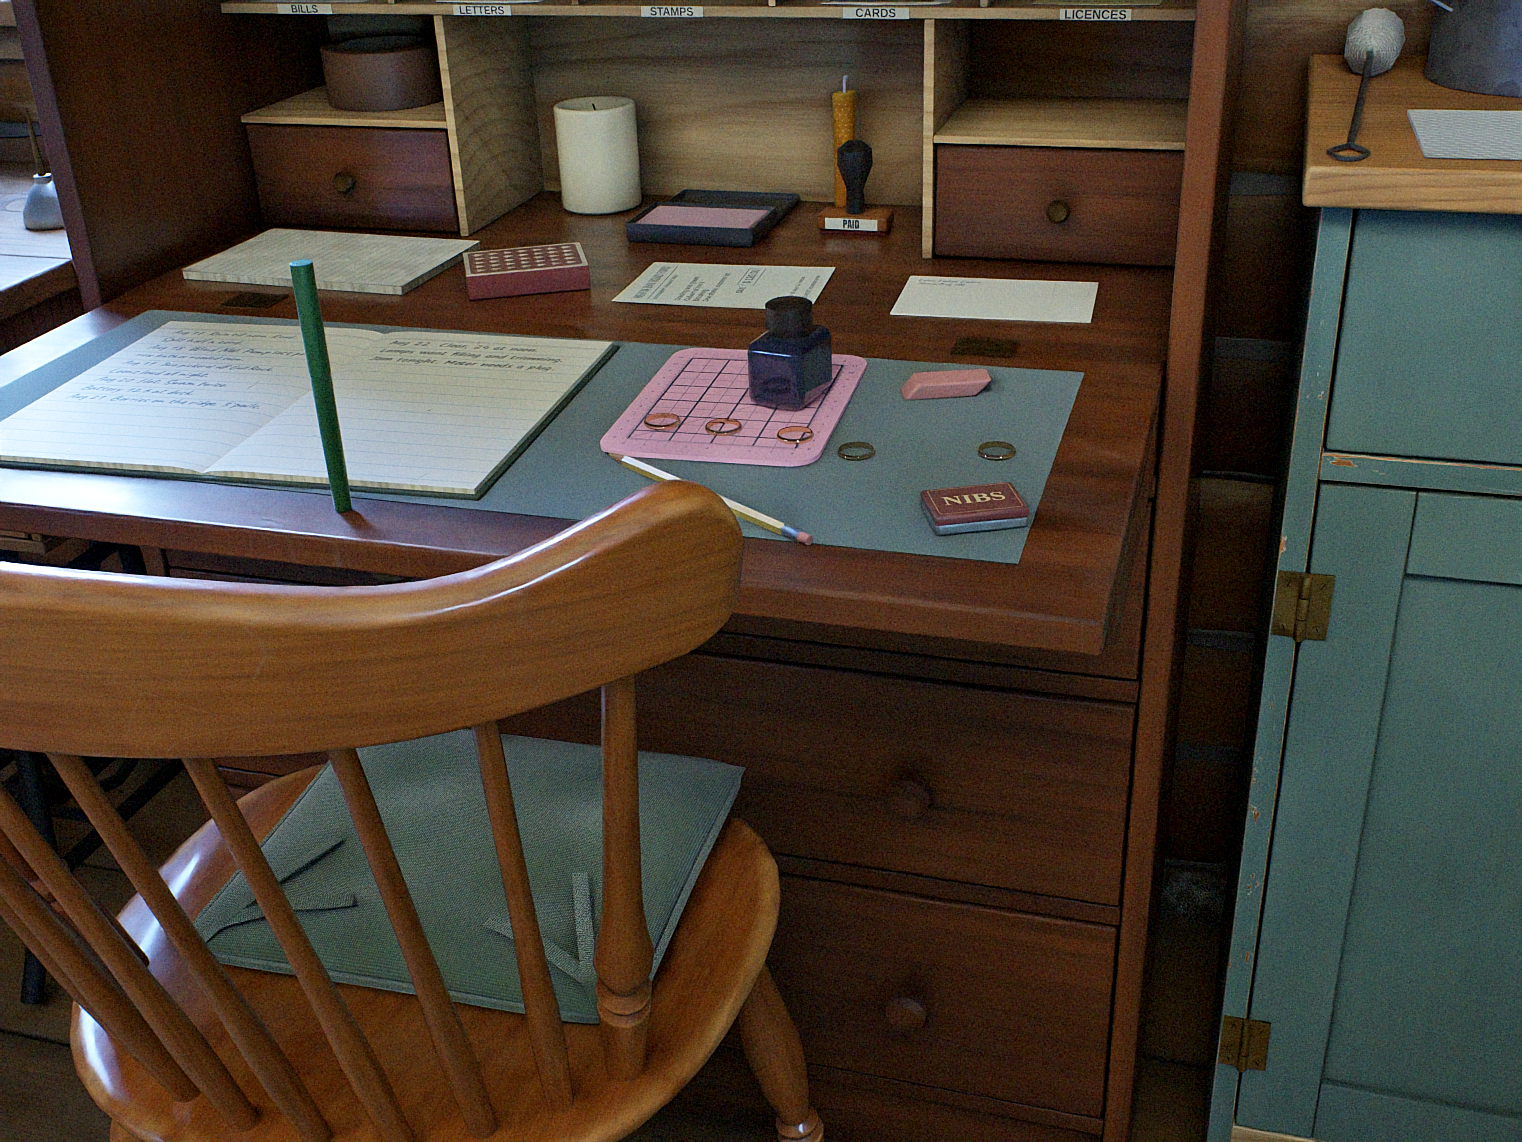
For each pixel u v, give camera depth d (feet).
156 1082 3.040
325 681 1.969
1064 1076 4.317
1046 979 4.185
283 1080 2.713
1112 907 4.031
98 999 2.740
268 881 2.280
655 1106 2.969
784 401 3.200
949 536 2.729
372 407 3.308
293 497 2.980
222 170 4.493
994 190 4.018
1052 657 3.750
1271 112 4.314
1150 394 3.259
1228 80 3.250
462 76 4.375
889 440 3.100
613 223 4.572
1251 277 4.523
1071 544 2.689
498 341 3.638
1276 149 4.366
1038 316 3.701
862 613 2.577
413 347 3.622
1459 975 3.959
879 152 4.593
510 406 3.287
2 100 5.486
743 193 4.725
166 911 2.355
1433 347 3.281
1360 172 3.111
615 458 3.050
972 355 3.494
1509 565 3.439
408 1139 2.869
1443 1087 4.123
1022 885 4.072
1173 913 5.551
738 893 3.483
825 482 2.941
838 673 3.946
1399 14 4.141
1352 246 3.245
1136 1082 4.680
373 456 3.084
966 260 4.126
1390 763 3.755
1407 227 3.191
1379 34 3.814
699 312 3.829
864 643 3.883
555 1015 2.691
